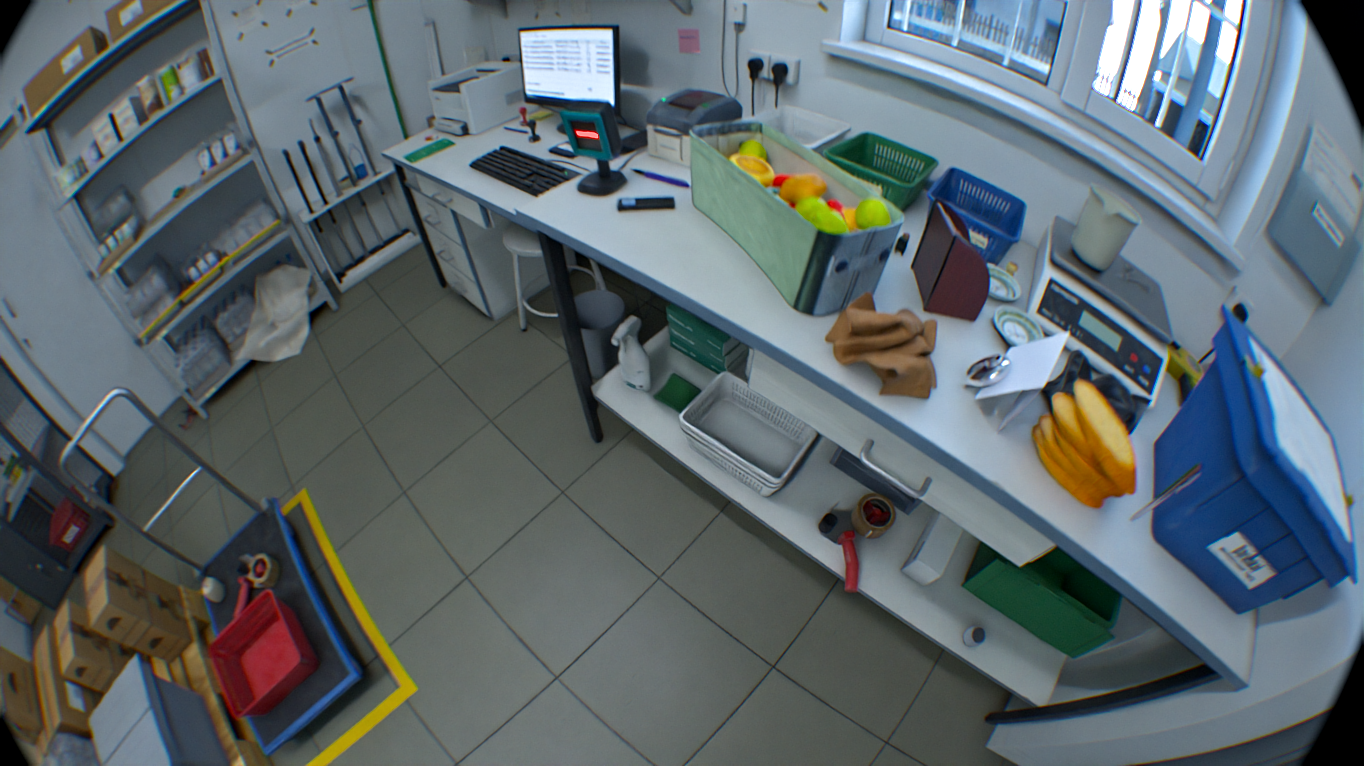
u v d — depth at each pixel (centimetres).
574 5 118.3
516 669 103.4
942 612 87.0
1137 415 41.9
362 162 200.5
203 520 122.7
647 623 112.3
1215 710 18.6
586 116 70.8
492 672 102.4
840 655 103.4
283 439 150.1
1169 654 39.1
